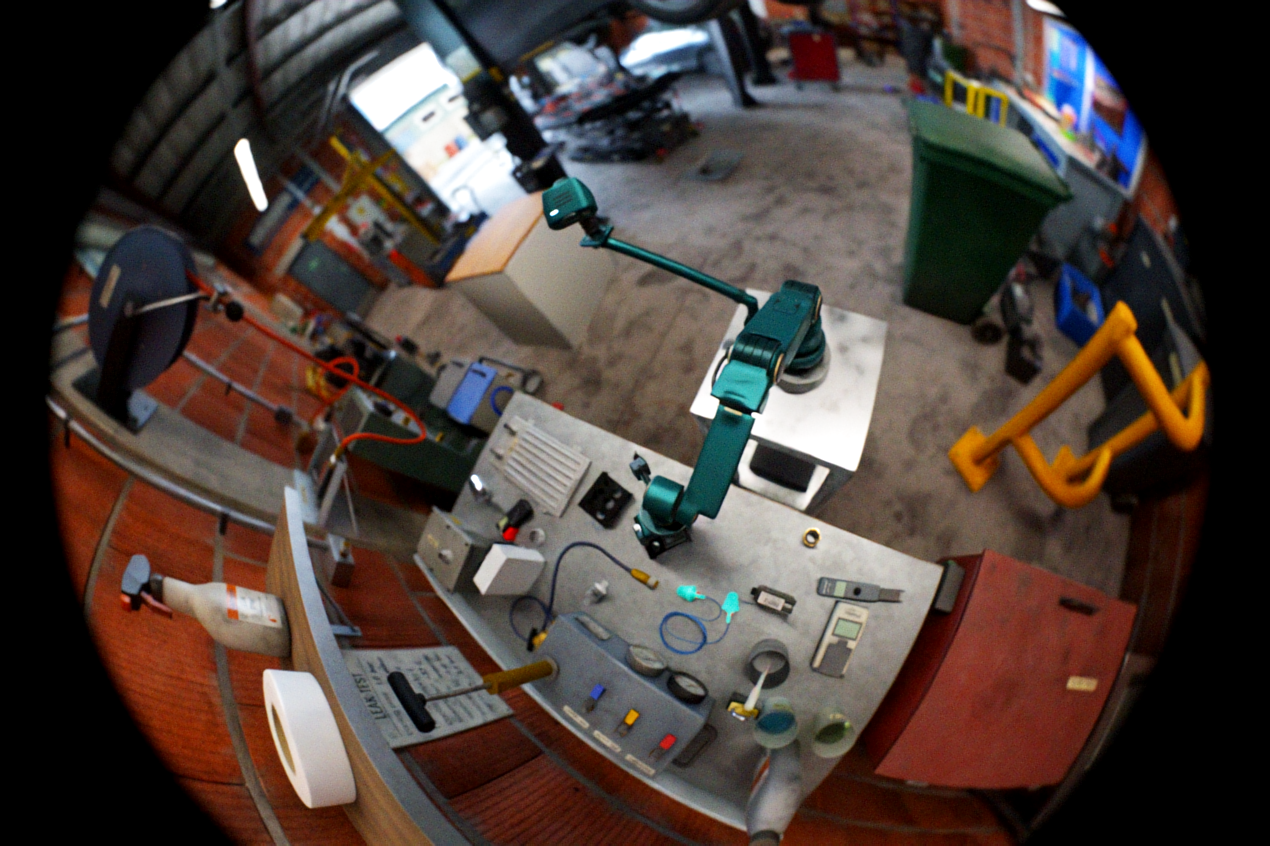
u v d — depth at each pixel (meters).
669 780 0.372
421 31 0.958
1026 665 0.178
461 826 0.158
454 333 3.049
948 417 1.121
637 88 2.272
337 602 0.436
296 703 0.114
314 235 1.677
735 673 0.461
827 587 0.453
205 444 0.369
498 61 1.862
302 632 0.197
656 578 0.583
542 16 1.224
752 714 0.376
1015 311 0.934
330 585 0.462
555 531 0.720
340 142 1.747
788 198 2.065
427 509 1.272
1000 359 1.045
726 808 0.304
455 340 2.977
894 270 1.506
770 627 0.477
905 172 1.734
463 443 1.568
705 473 0.365
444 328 3.207
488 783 0.261
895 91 2.314
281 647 0.185
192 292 0.263
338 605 0.431
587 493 0.678
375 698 0.295
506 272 1.587
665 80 2.362
